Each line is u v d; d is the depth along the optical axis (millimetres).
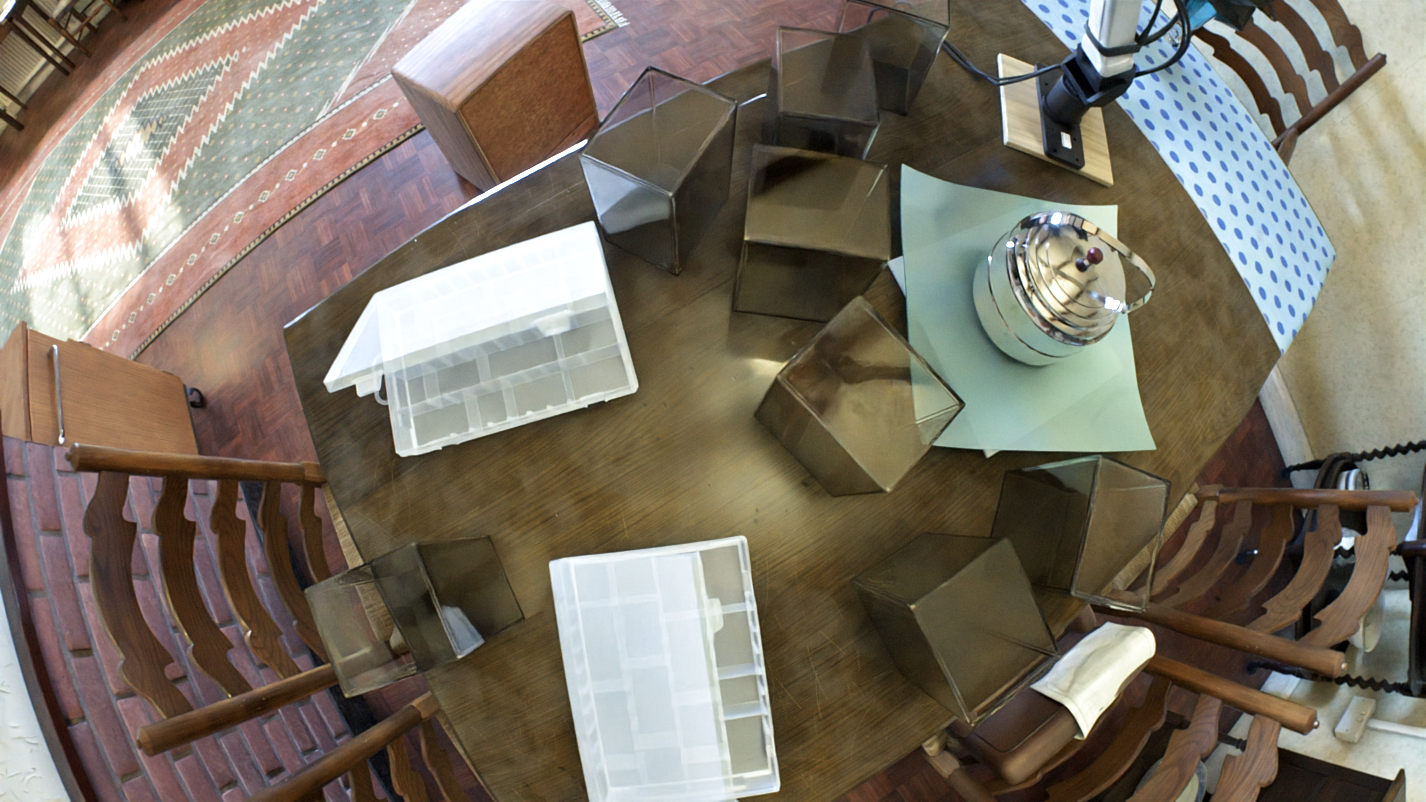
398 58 1658
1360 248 788
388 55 1666
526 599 549
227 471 650
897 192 651
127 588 421
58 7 1533
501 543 562
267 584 1103
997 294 530
